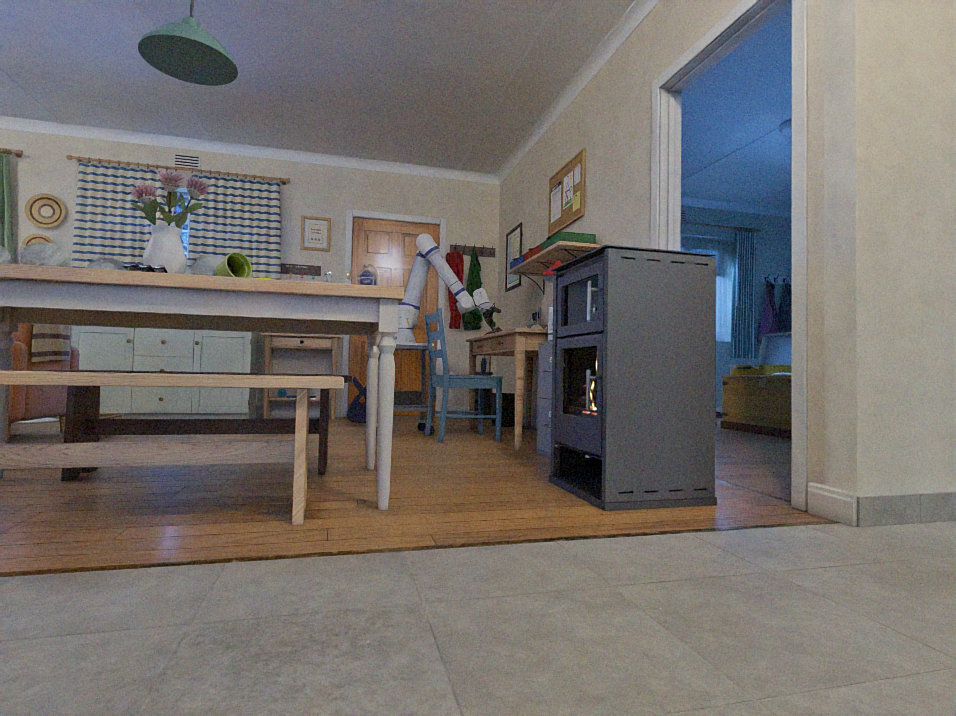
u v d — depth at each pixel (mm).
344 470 2524
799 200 1974
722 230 6543
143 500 1886
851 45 1804
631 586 1206
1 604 1052
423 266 4218
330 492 2067
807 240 1949
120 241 4804
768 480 2491
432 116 4467
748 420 4675
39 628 960
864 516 1734
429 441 3630
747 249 6421
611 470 1883
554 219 4248
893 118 1822
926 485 1815
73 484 2114
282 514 1742
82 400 2266
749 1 2251
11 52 3670
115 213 4817
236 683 805
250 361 4758
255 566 1281
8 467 1534
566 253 3699
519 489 2189
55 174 4778
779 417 4348
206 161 5095
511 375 5253
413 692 792
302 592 1138
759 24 2349
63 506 1785
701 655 914
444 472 2525
